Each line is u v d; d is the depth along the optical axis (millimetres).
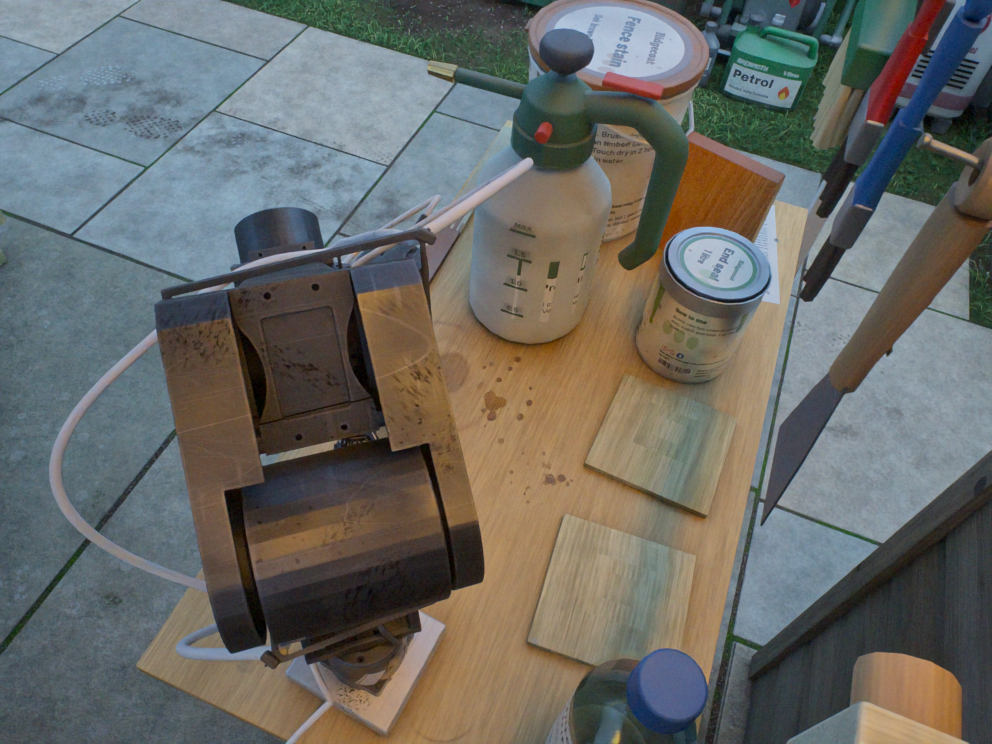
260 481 229
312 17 2548
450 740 560
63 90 2204
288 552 226
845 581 1013
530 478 699
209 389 230
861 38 604
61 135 2078
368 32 2514
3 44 2326
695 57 767
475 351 787
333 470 242
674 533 675
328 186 2021
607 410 752
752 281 696
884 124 518
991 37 2119
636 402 740
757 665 1263
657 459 699
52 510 1409
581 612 604
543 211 657
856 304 1883
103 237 1849
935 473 1592
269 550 225
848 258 1985
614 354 797
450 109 2273
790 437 434
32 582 1325
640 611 606
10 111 2127
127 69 2289
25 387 1570
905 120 421
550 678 591
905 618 834
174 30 2436
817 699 995
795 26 2429
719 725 1255
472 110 2277
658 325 742
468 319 813
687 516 686
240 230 537
